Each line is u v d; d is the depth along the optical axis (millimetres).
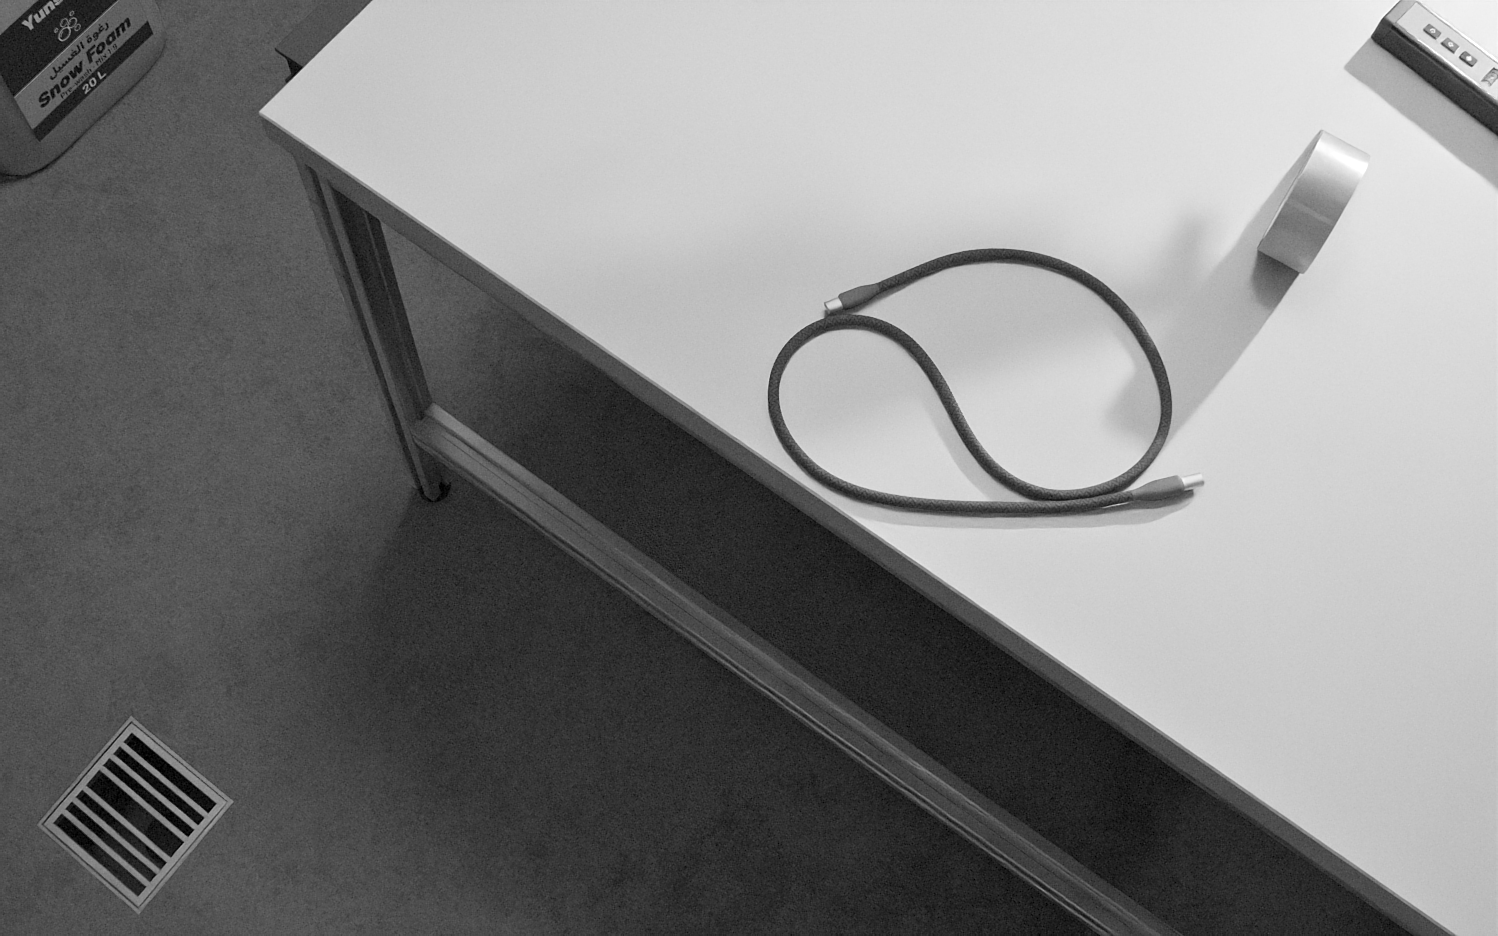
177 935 1704
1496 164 1234
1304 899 1753
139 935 1702
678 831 1762
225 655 1817
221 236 2010
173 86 2089
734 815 1770
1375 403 1155
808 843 1761
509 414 1933
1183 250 1196
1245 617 1094
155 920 1709
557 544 1675
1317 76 1258
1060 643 1084
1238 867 1764
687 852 1754
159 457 1901
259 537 1869
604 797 1773
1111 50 1259
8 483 1883
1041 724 1816
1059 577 1101
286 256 2002
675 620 1621
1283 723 1068
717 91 1234
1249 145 1232
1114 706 1078
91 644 1816
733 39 1252
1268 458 1137
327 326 1969
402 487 1896
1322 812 1047
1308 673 1081
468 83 1230
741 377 1147
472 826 1757
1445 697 1077
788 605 1858
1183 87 1249
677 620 1620
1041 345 1164
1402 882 1032
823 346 1158
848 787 1785
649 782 1781
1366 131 1240
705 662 1831
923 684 1829
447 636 1833
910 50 1253
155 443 1907
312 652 1821
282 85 2093
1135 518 1118
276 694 1803
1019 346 1163
